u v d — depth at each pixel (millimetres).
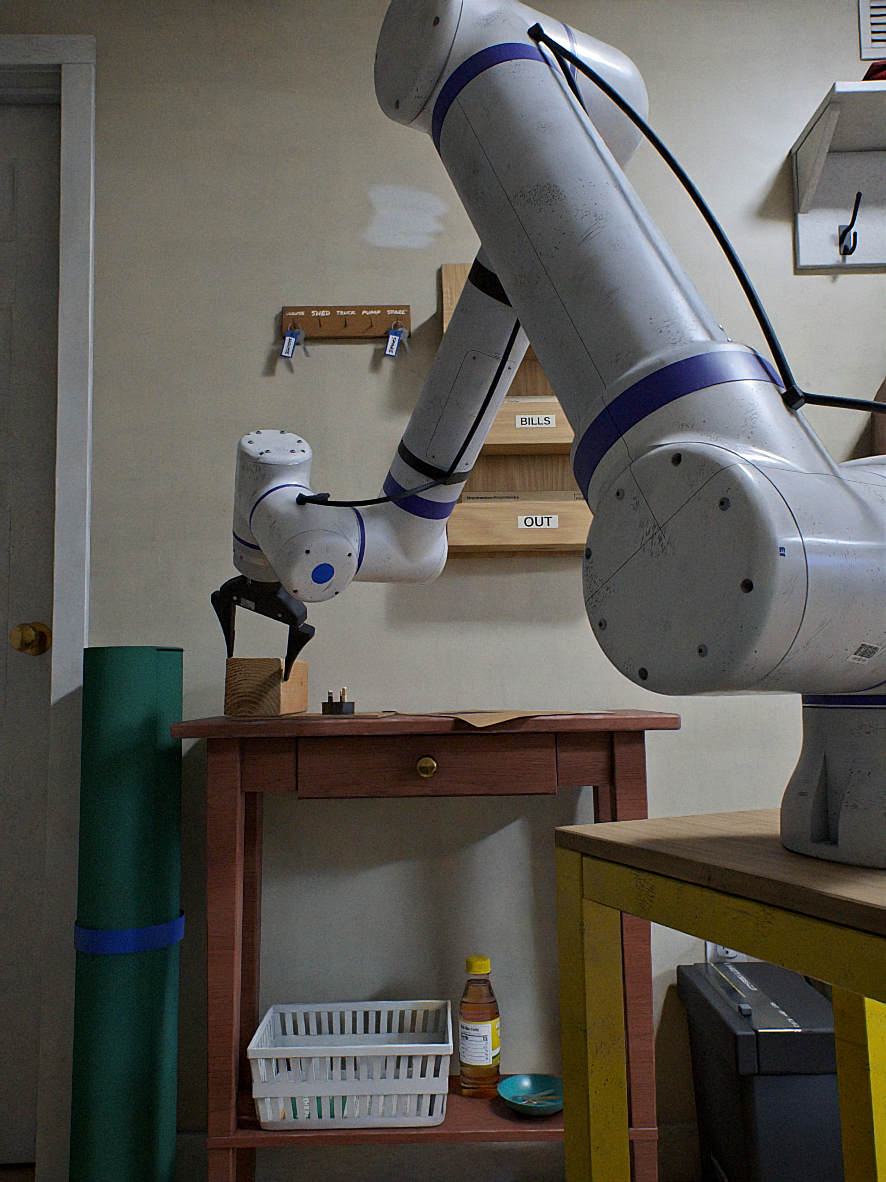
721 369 628
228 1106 1417
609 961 812
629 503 613
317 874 1712
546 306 730
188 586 1761
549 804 1725
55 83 1892
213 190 1836
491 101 820
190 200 1833
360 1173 1650
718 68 1863
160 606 1757
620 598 616
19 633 1773
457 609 1759
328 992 1692
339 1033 1613
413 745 1471
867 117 1723
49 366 1888
